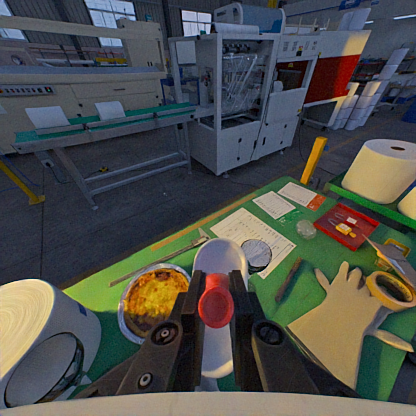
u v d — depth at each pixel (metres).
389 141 0.861
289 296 0.557
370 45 8.519
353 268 0.628
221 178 2.508
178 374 0.057
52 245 1.661
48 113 1.482
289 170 2.668
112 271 0.624
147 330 0.466
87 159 2.970
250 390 0.059
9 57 9.765
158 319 0.484
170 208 2.036
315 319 0.495
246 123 2.251
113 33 2.839
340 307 0.519
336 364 0.430
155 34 3.128
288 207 0.871
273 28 2.622
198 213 1.972
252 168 2.717
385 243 0.694
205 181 2.452
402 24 7.689
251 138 2.384
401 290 0.551
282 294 0.552
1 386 0.284
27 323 0.331
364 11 2.705
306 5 9.841
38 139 1.490
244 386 0.061
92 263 1.514
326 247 0.694
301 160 2.912
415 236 1.125
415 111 4.108
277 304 0.539
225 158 2.288
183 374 0.059
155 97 3.640
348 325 0.487
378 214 1.096
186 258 0.661
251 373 0.059
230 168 2.452
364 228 0.766
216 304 0.058
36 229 1.812
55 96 2.848
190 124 2.399
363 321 0.495
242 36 1.594
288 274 0.611
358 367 0.428
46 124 1.488
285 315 0.517
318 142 0.914
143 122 1.867
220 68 1.621
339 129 4.031
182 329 0.062
